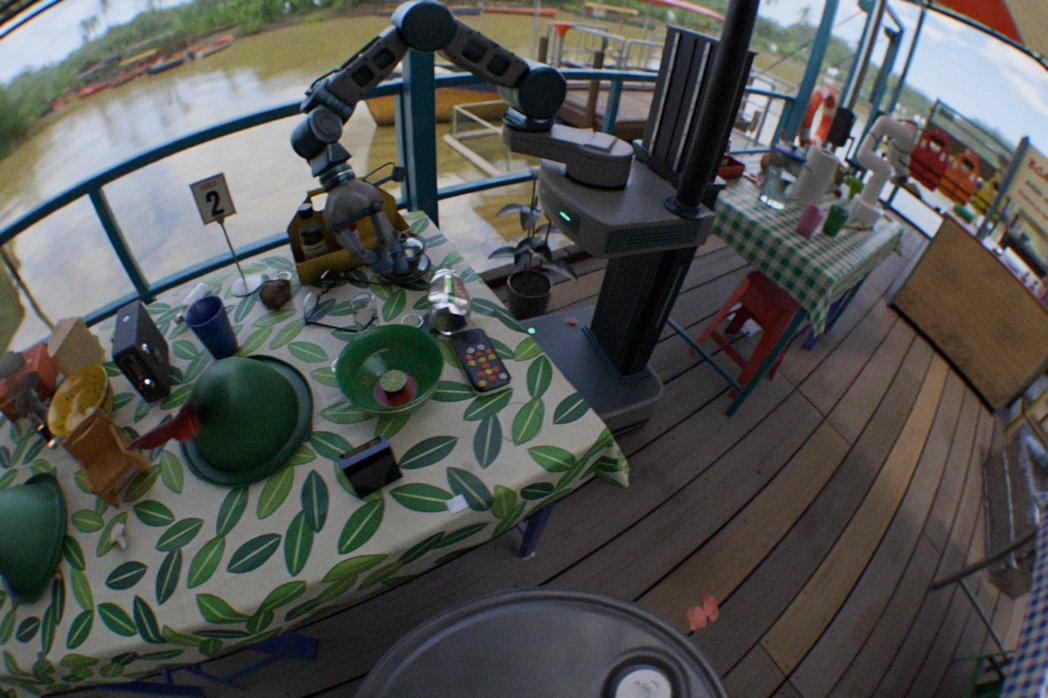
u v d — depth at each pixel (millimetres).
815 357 1804
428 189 1313
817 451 1430
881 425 1529
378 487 496
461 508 503
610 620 426
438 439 570
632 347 1194
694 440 1449
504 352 687
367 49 580
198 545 417
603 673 384
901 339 1997
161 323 672
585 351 1368
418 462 543
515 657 393
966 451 1416
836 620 961
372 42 574
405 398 603
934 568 1021
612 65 6675
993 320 1478
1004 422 1559
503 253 1589
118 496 430
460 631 409
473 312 746
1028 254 1966
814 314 1002
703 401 1576
